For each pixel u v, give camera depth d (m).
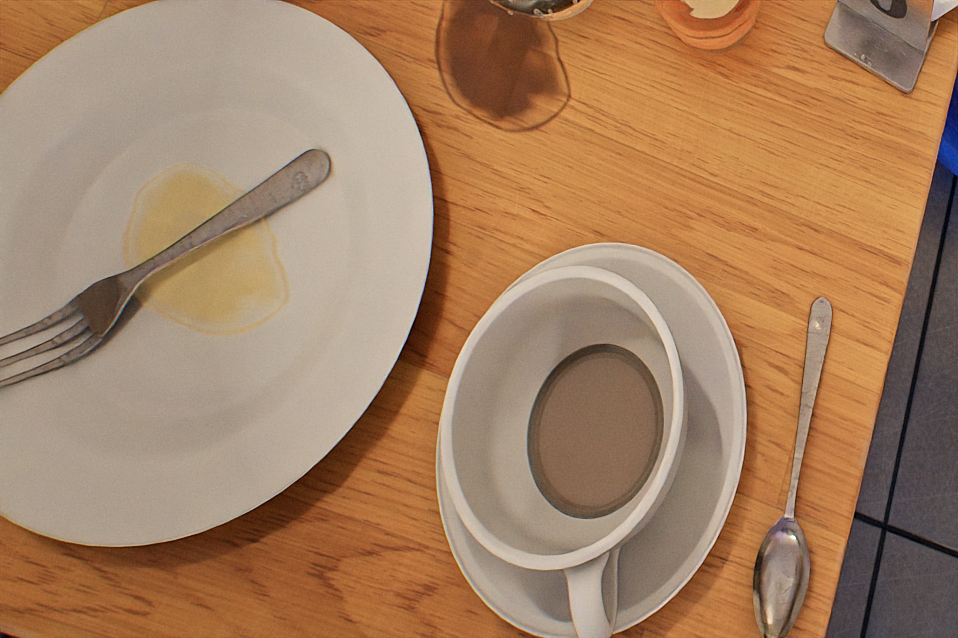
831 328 0.494
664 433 0.453
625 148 0.510
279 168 0.486
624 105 0.515
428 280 0.487
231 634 0.446
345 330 0.460
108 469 0.441
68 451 0.442
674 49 0.525
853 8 0.532
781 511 0.471
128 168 0.482
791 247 0.503
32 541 0.450
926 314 1.270
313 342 0.467
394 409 0.471
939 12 0.523
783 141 0.517
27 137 0.471
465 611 0.452
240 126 0.490
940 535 1.202
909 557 1.193
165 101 0.486
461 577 0.456
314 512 0.459
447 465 0.392
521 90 0.513
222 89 0.489
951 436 1.232
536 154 0.506
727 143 0.514
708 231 0.502
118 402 0.457
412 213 0.473
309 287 0.474
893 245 0.507
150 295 0.468
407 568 0.455
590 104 0.514
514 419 0.445
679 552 0.446
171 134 0.487
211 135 0.488
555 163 0.505
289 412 0.450
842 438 0.481
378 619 0.450
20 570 0.448
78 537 0.432
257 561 0.453
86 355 0.461
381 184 0.477
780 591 0.460
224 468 0.443
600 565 0.396
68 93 0.477
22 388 0.447
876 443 1.223
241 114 0.491
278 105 0.490
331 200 0.484
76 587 0.447
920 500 1.211
